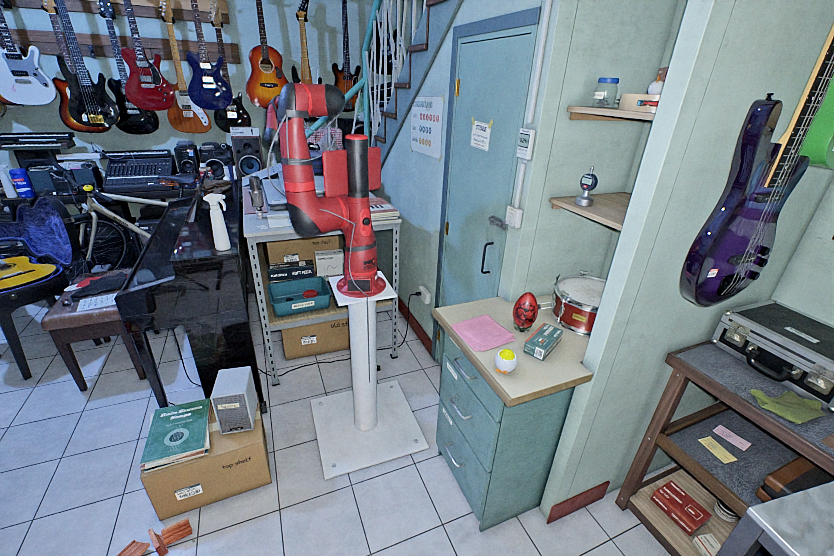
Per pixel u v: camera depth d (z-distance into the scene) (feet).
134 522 4.958
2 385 7.003
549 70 4.013
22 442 5.947
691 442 4.560
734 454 4.426
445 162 6.381
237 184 8.725
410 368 7.915
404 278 9.277
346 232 4.979
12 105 9.151
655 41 4.372
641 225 3.283
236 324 5.753
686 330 4.376
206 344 5.704
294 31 11.288
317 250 8.344
